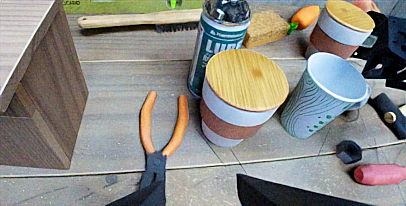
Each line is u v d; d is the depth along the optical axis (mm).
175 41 457
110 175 288
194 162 307
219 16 263
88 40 440
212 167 305
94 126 328
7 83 136
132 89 375
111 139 318
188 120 346
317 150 331
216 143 319
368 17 372
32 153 250
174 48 444
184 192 282
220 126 271
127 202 70
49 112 228
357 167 317
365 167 291
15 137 221
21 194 262
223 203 277
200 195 281
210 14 269
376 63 283
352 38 359
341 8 378
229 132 272
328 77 316
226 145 316
